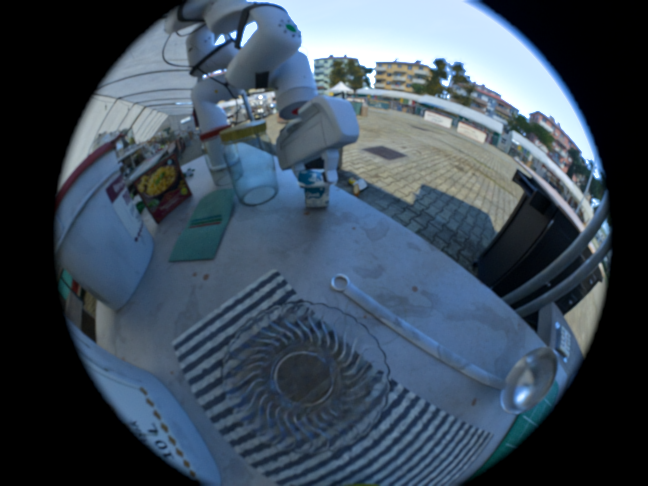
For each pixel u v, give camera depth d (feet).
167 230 0.836
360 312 0.557
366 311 0.559
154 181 0.751
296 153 0.847
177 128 29.138
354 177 6.770
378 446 0.214
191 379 0.309
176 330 0.433
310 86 0.649
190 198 1.103
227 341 0.443
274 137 12.362
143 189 0.676
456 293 0.584
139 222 0.591
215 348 0.416
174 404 0.192
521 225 1.940
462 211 5.449
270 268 0.678
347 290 0.605
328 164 0.741
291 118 0.844
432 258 0.716
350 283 0.638
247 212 0.938
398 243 0.781
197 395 0.273
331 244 0.773
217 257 0.705
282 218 0.897
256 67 0.456
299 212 0.932
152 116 13.091
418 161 8.799
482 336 0.432
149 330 0.386
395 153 9.481
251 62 0.418
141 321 0.397
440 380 0.357
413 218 5.006
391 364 0.425
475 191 6.856
